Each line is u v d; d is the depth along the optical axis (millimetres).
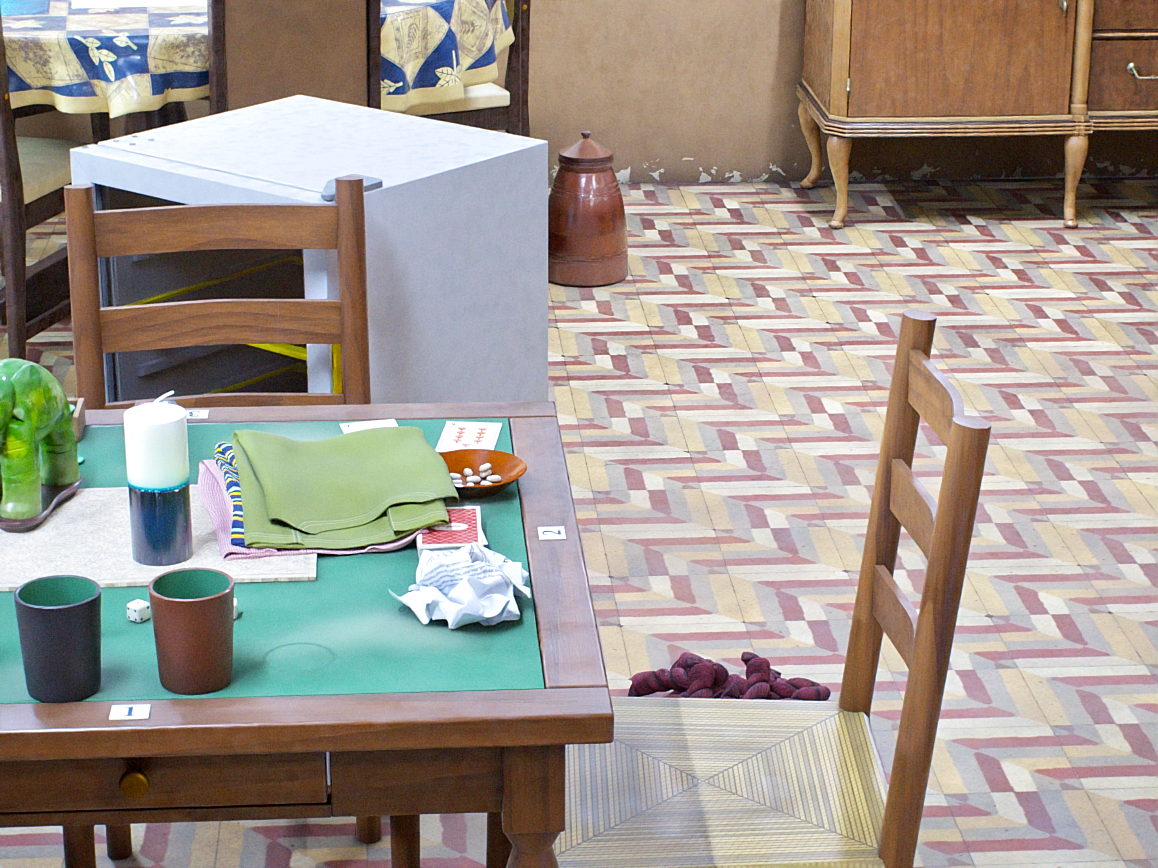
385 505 2475
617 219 5868
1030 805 3522
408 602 2311
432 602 2261
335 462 2583
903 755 2416
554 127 6736
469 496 2565
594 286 5880
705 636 4050
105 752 2087
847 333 5559
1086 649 4009
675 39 6680
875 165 6834
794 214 6508
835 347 5466
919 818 2442
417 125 3636
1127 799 3540
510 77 5744
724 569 4309
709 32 6680
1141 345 5488
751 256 6136
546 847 2201
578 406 5095
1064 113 6292
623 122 6745
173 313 3176
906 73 6223
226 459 2602
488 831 2956
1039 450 4865
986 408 5095
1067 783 3584
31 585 2142
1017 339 5523
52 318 5078
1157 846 3414
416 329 3409
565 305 5749
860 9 6167
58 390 2526
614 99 6722
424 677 2176
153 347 3183
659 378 5262
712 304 5759
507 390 3595
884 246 6225
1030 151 6852
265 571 2381
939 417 2532
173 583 2167
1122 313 5707
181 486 2377
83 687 2127
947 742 3702
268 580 2369
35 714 2104
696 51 6695
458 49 5178
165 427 2348
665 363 5357
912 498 2594
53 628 2096
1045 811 3506
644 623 4098
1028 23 6204
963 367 5339
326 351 3283
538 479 2622
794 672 3924
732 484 4688
